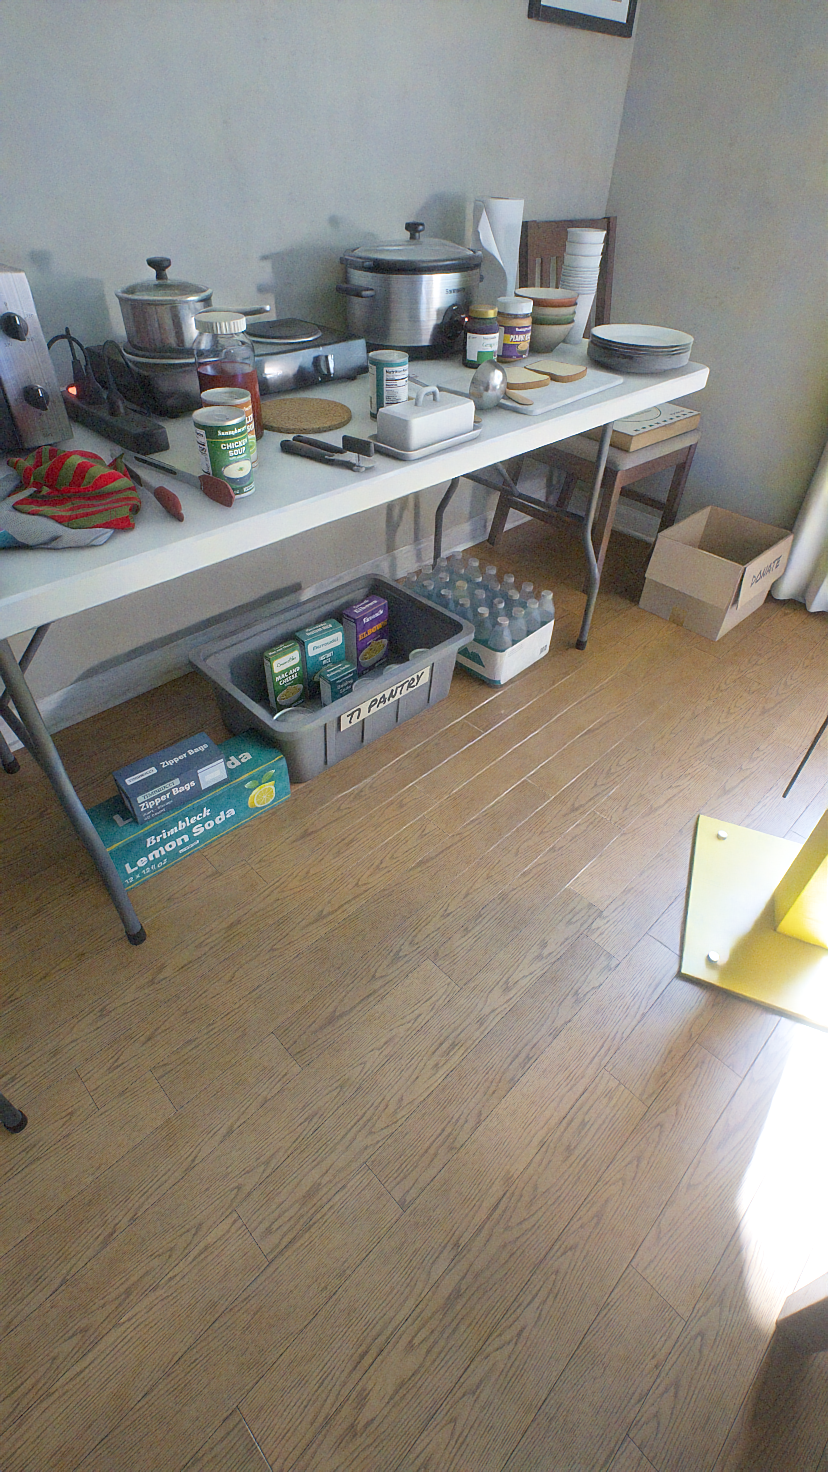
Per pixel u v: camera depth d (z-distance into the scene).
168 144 1.246
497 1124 1.014
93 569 0.764
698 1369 0.816
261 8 1.245
